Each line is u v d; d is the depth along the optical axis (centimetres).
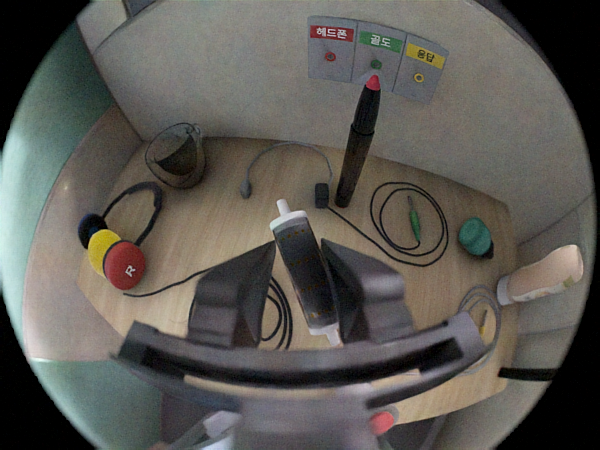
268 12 12.7
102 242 19.0
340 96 22.9
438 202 26.6
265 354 5.4
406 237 24.4
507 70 7.0
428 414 12.5
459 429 22.5
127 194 30.6
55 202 16.5
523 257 32.6
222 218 26.8
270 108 27.4
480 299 19.0
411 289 21.3
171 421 42.4
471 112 16.1
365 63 14.8
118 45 12.3
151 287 22.5
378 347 5.3
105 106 23.1
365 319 6.4
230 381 6.1
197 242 25.4
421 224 25.1
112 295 21.6
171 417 43.7
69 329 17.0
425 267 22.4
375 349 5.2
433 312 19.6
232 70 21.4
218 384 17.0
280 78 22.1
